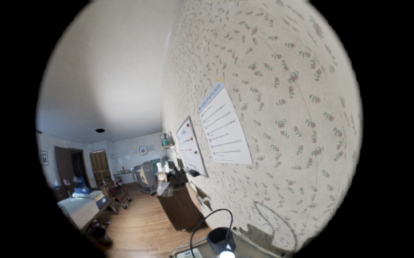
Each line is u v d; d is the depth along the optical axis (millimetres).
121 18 290
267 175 181
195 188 882
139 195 2211
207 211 706
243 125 241
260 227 167
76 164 2014
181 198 965
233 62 218
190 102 541
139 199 1932
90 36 226
